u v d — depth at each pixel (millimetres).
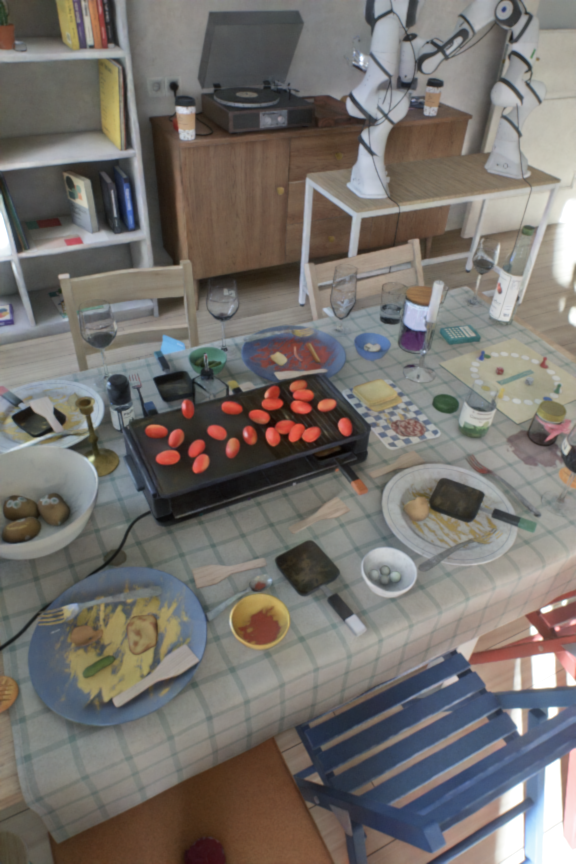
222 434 1183
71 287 1701
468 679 1271
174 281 1798
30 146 2616
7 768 826
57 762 827
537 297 3508
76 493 1161
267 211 3011
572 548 1156
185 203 2800
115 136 2642
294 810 1058
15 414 1332
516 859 1417
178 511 1135
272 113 2745
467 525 1176
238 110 2681
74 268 3177
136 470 1160
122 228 2913
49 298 3099
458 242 4042
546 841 1448
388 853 1415
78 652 946
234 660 956
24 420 1344
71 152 2580
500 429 1413
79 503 1149
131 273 1748
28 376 2731
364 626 988
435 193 2742
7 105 2619
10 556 1007
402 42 2930
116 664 934
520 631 1869
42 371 2764
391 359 1612
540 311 3386
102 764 836
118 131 2584
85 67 2663
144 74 2799
